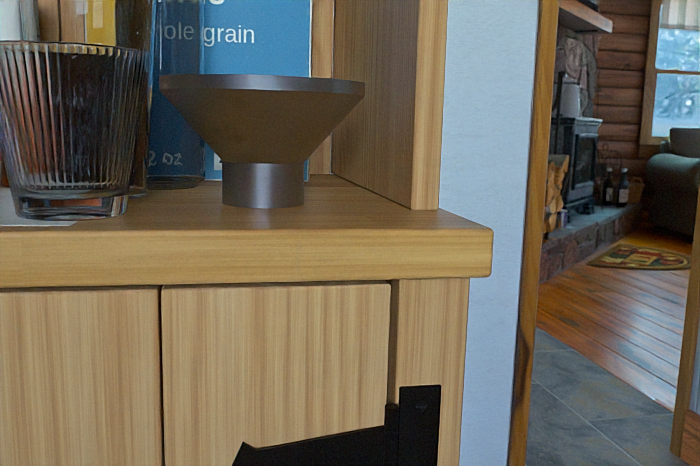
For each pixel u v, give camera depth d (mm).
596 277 4031
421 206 441
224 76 383
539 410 2134
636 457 1843
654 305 3429
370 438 390
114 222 362
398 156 468
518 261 791
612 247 4993
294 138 419
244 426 379
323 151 712
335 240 359
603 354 2673
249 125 404
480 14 733
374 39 532
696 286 1776
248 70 593
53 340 350
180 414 370
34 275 331
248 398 376
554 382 2369
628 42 5830
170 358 364
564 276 4035
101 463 366
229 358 370
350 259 362
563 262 4122
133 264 340
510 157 768
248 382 375
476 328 795
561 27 4919
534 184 774
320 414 386
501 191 772
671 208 5626
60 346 351
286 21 591
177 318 361
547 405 2173
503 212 777
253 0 584
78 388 357
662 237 5567
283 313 372
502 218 778
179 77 398
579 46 5316
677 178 5366
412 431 398
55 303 347
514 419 823
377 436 390
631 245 5098
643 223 6127
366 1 558
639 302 3481
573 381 2383
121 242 337
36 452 358
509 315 801
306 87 391
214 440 376
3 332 344
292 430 385
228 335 368
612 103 5909
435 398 397
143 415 366
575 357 2630
